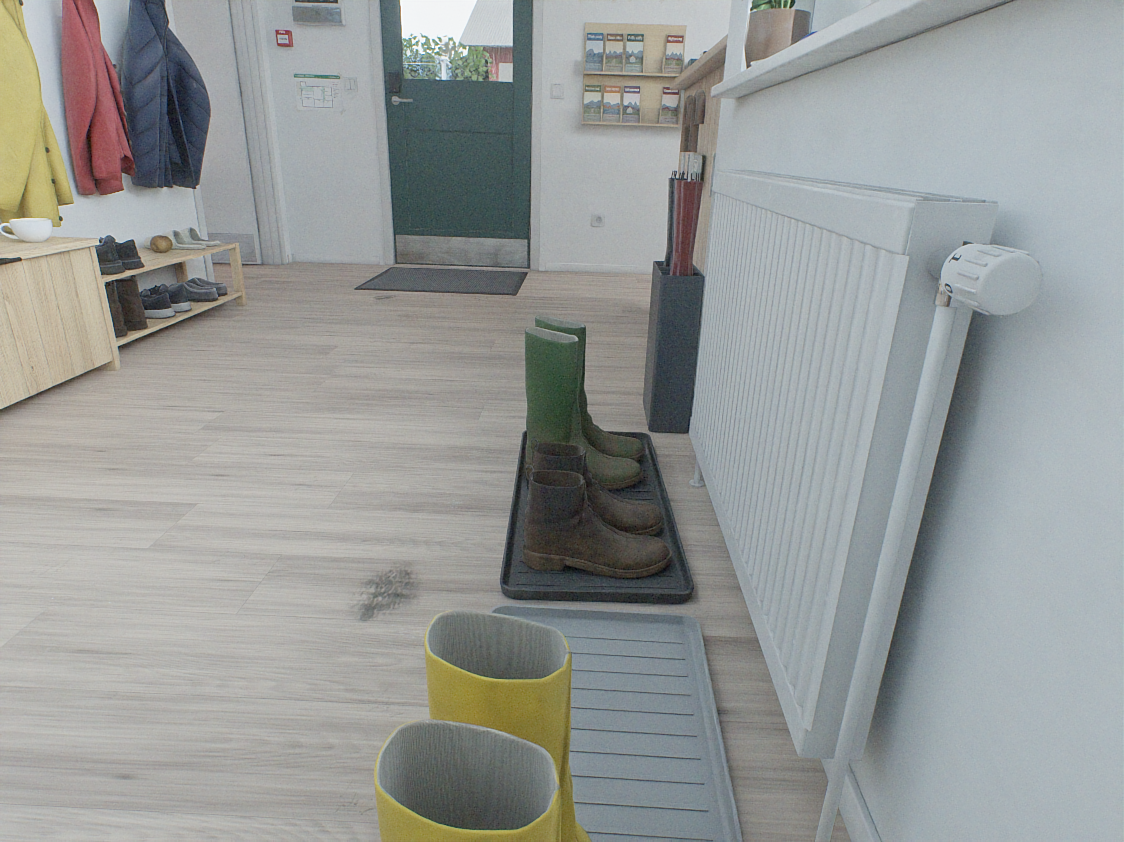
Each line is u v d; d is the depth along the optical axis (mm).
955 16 682
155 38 2891
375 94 4365
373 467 1782
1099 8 500
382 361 2651
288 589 1287
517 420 2120
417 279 4259
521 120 4404
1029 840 539
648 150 4444
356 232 4692
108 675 1068
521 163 4497
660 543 1370
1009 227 597
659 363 1981
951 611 664
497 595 1289
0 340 1956
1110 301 478
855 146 954
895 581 694
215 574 1324
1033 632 544
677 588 1318
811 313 804
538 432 1671
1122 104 475
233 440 1914
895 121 831
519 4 4170
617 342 3022
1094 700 478
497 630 649
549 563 1347
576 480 1354
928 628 705
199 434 1945
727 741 985
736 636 1201
